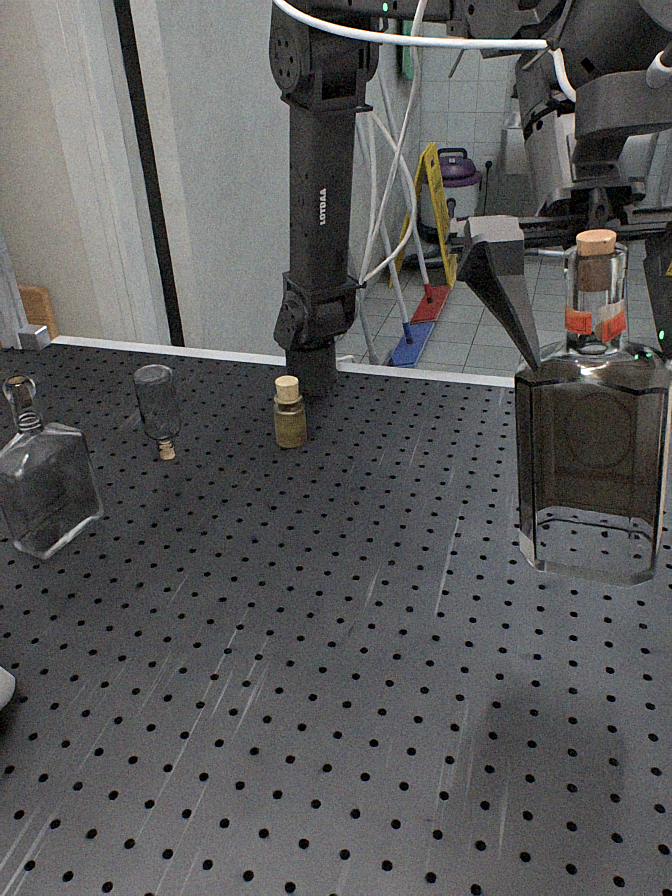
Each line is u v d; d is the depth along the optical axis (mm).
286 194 1865
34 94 1126
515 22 462
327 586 635
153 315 1320
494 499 728
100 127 1116
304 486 757
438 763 494
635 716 519
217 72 1375
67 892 436
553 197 448
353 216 3164
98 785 490
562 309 3340
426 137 4240
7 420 889
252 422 866
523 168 3774
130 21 1488
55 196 1206
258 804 475
